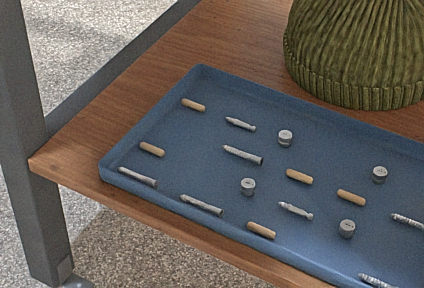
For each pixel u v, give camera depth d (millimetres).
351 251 755
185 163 845
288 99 903
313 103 923
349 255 752
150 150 850
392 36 855
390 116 906
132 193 811
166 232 793
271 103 918
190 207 771
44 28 1453
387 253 753
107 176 816
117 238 1080
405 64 870
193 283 1023
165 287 1019
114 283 1023
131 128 890
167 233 793
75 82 1334
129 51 1029
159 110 897
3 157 873
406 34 857
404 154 855
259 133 880
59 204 949
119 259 1052
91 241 1075
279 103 914
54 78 1342
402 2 857
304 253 753
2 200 1132
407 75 880
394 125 894
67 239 997
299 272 740
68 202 1129
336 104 915
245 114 904
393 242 764
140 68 973
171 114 904
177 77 959
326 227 778
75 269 1040
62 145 869
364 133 873
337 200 805
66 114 935
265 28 1037
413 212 793
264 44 1010
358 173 834
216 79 946
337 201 804
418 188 817
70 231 1089
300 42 905
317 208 796
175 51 999
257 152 857
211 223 768
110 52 1398
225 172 834
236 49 1002
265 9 1071
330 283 727
